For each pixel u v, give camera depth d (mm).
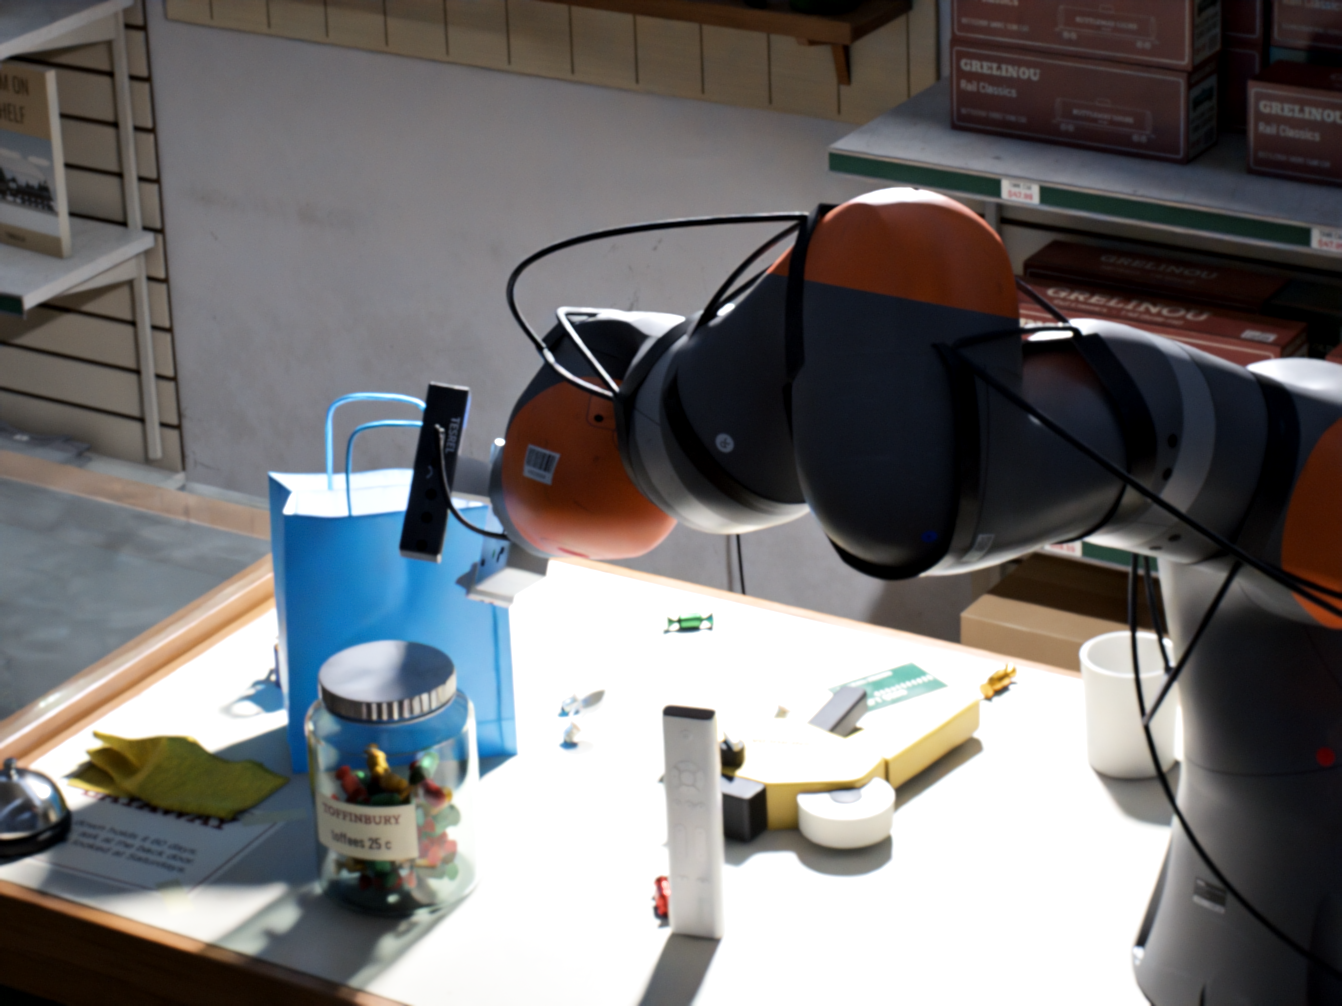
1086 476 2280
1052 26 4311
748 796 2846
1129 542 2380
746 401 2337
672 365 2392
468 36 5061
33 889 2841
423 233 5220
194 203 5432
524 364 5194
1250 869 2557
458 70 5103
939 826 2873
